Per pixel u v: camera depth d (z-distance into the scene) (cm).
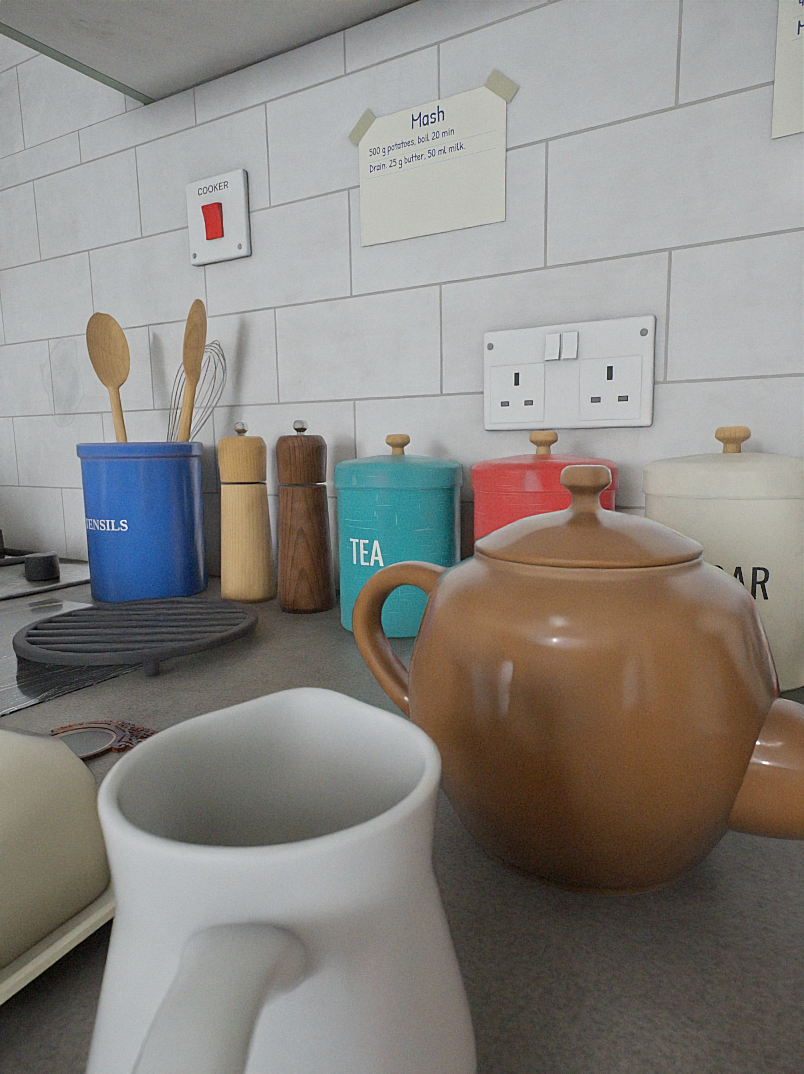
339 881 10.7
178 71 73.5
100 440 92.4
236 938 10.0
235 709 15.9
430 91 62.7
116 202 85.1
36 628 55.6
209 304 79.5
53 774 23.0
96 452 68.8
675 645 21.9
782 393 51.6
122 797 12.7
